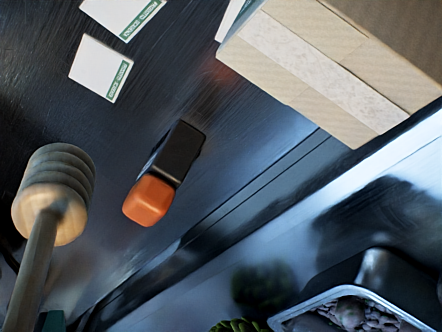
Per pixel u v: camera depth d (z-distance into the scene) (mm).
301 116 561
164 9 527
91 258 936
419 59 354
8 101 712
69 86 651
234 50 388
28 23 602
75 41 597
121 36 567
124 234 843
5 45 640
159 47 562
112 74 610
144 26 550
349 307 727
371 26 348
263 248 810
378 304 729
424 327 665
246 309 953
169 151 608
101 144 707
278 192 659
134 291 1002
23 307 175
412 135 482
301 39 362
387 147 501
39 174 213
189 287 809
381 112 381
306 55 370
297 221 618
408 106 372
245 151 625
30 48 629
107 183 764
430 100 363
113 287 985
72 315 1145
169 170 602
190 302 1006
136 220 612
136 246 856
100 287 1004
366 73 365
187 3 513
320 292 695
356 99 380
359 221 698
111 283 977
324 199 578
